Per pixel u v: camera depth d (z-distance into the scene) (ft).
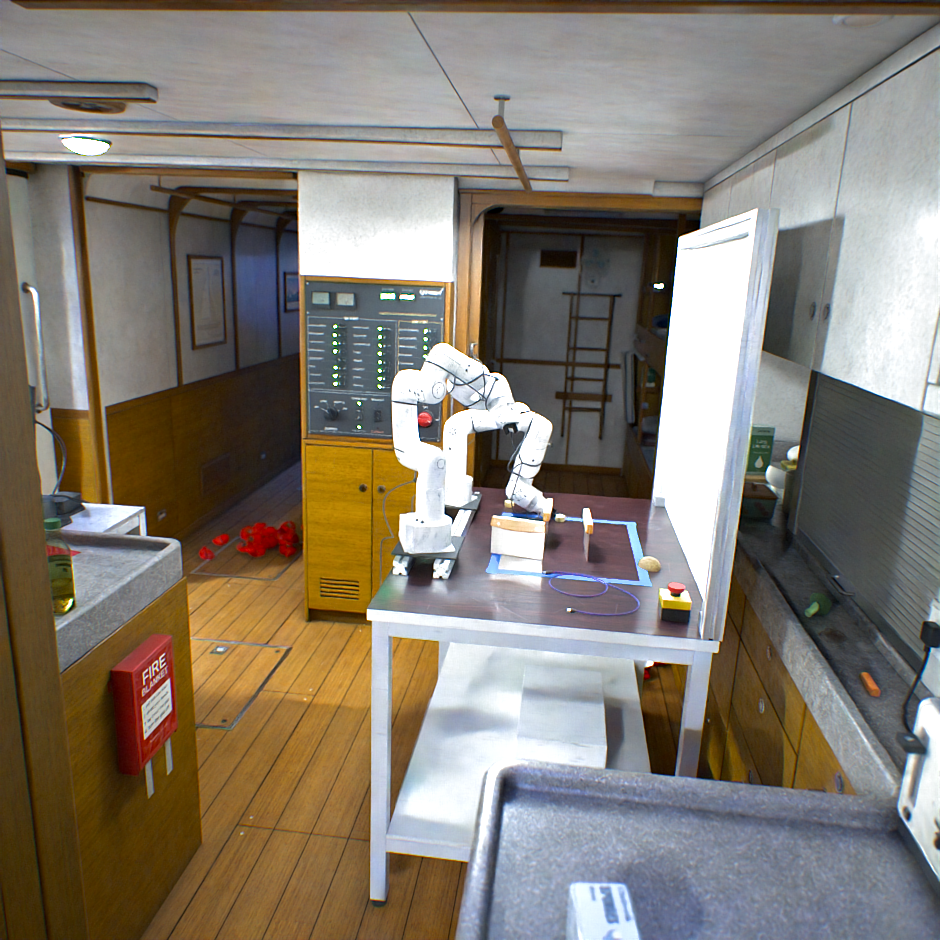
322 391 11.043
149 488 13.834
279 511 17.256
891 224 4.105
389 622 5.996
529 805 3.609
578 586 6.560
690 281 8.278
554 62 4.713
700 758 8.306
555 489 19.973
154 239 13.430
